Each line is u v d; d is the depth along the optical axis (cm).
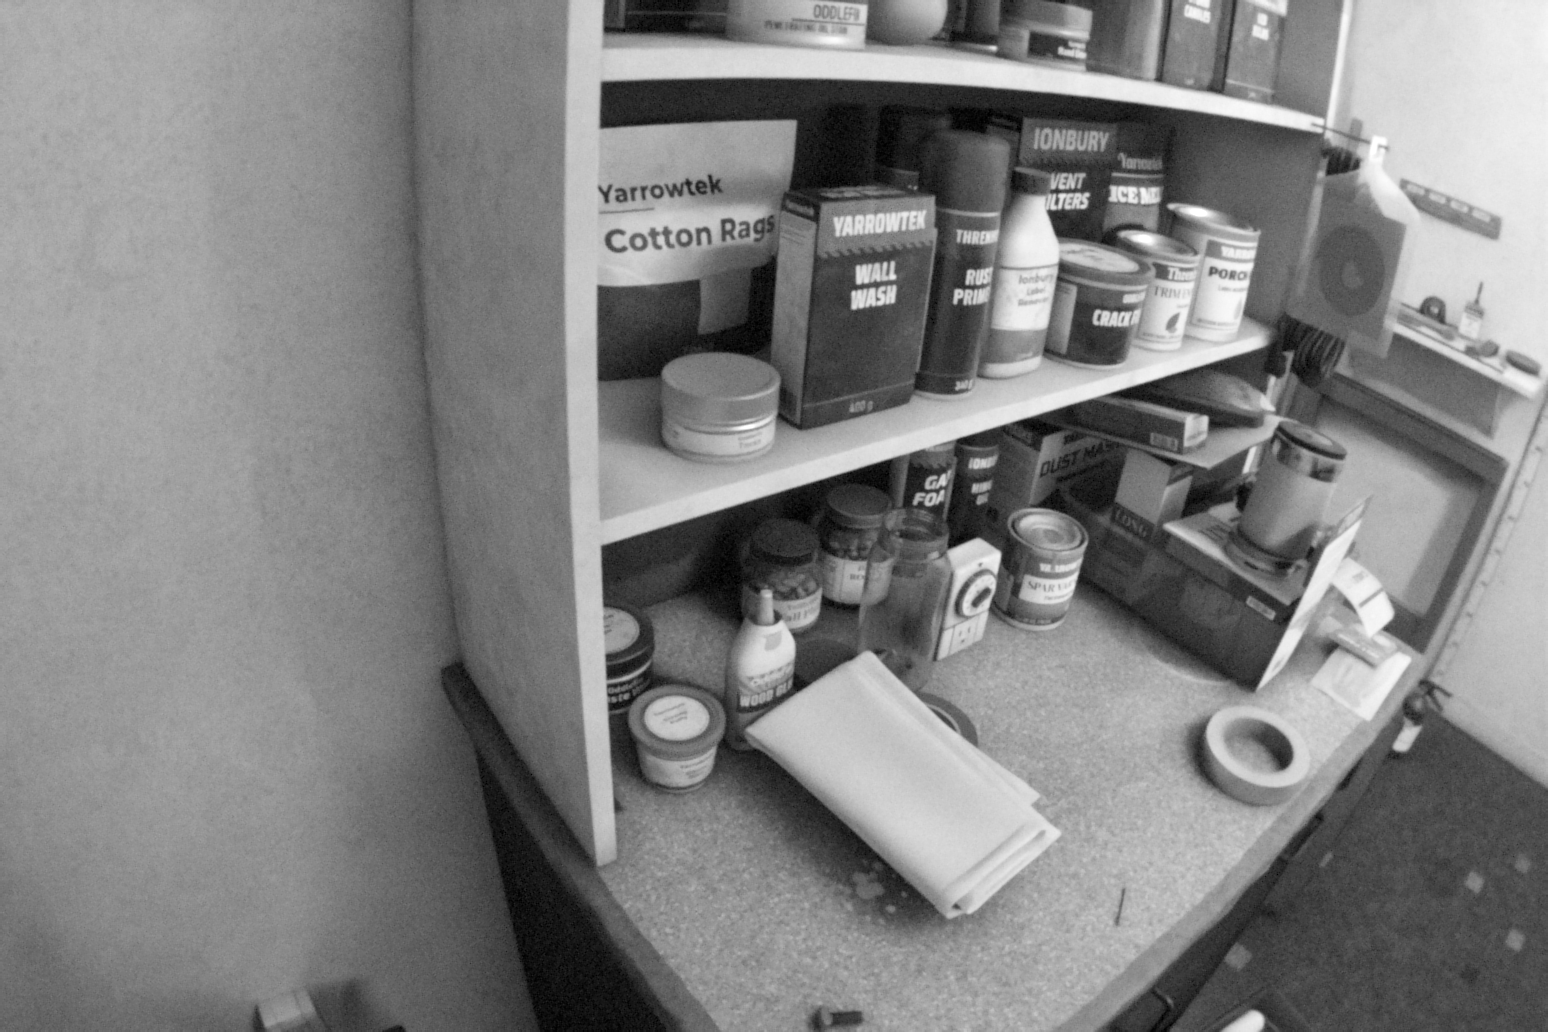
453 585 80.7
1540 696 185.4
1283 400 231.7
